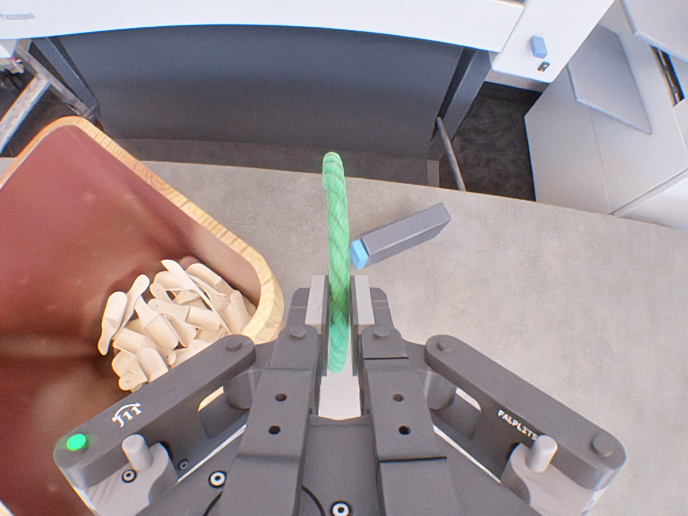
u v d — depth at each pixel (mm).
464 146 1439
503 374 88
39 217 277
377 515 56
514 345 526
